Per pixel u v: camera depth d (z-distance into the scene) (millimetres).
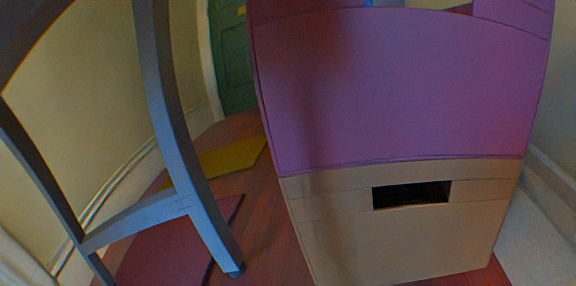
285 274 453
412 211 323
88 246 206
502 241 467
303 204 277
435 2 549
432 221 344
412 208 320
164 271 419
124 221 247
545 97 288
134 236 526
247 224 560
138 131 643
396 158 265
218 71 1278
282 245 509
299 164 241
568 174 282
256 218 577
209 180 748
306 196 271
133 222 261
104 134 353
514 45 187
